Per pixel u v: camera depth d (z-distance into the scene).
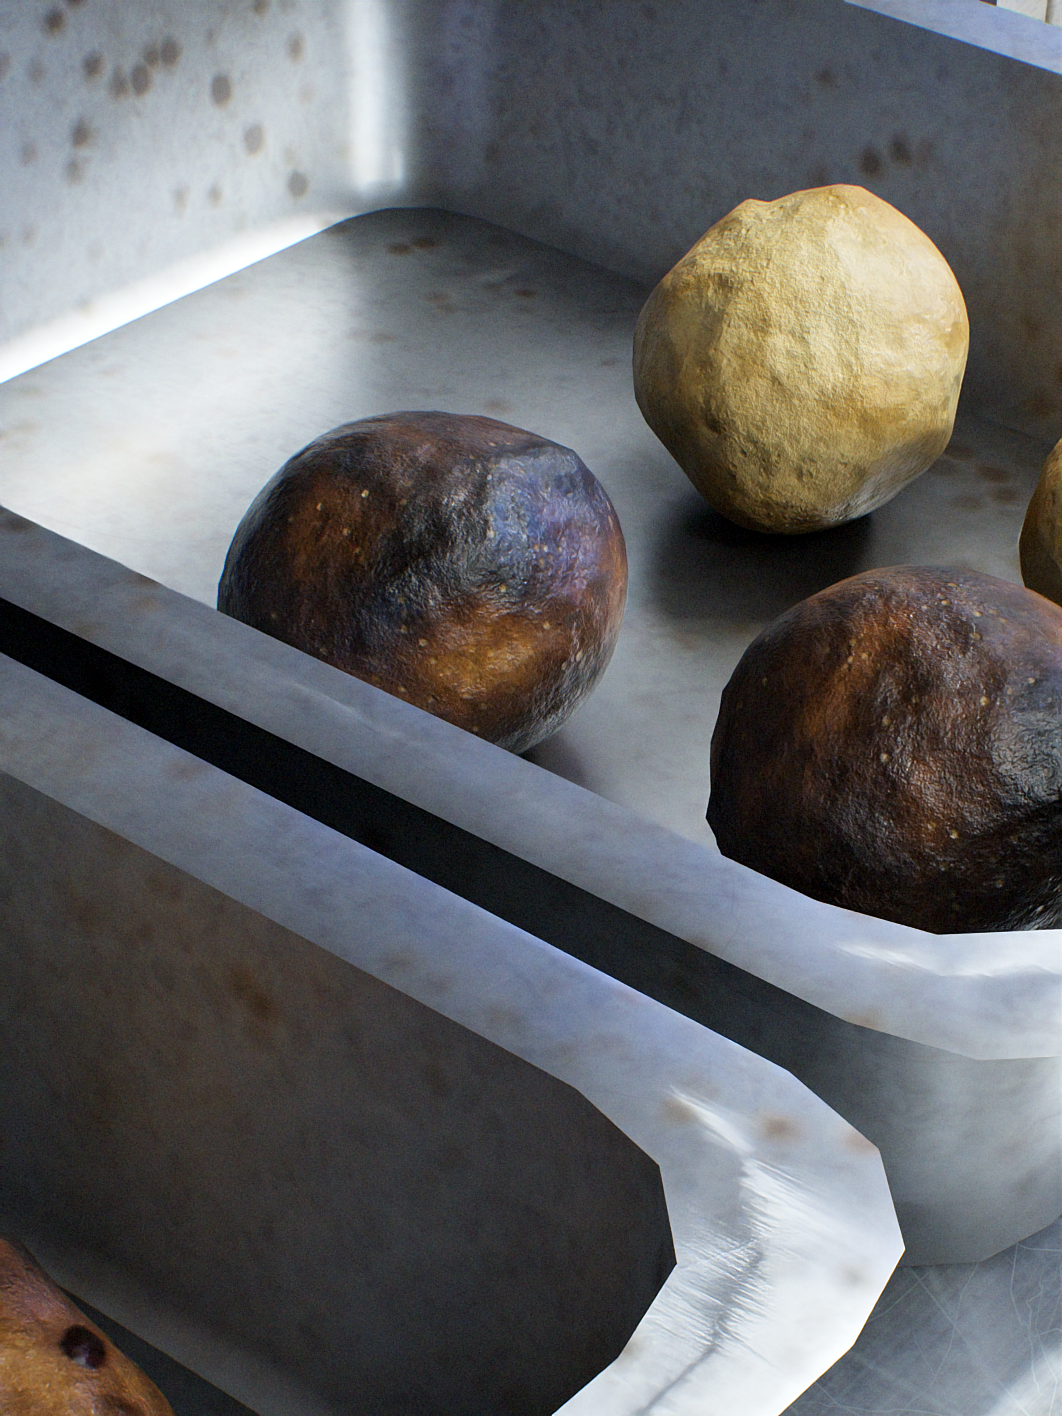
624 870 0.385
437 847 0.424
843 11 0.606
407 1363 0.387
